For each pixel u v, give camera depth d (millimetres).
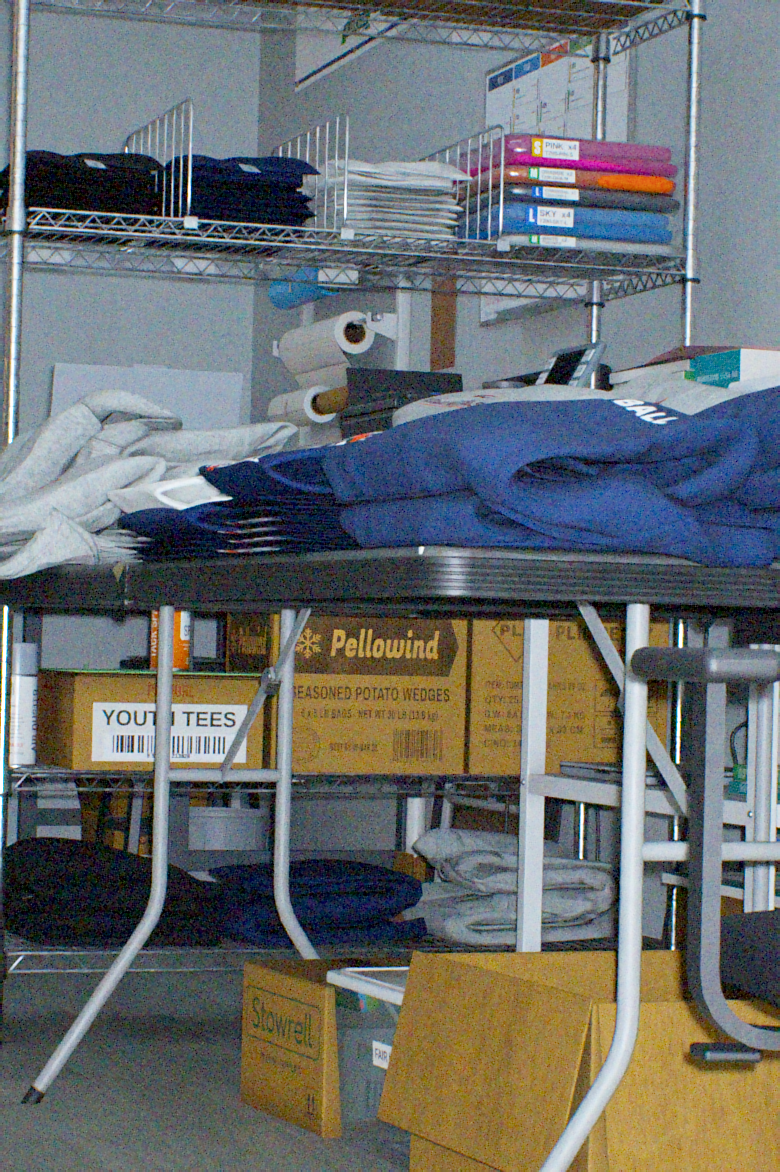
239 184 5044
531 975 3541
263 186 5045
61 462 4106
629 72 5793
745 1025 2217
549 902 5146
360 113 7403
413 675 4980
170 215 5075
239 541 3066
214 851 6531
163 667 4252
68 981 5675
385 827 7062
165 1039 4886
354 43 7457
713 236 5438
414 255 4986
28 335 8044
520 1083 3147
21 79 4779
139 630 8137
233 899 5160
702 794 2221
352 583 2792
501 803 6023
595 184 5131
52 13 8072
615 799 4281
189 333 8189
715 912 2215
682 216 5569
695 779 2242
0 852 4759
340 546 2948
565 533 2586
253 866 5176
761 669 2140
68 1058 4636
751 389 3991
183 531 3241
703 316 5468
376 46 7300
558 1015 3104
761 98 5267
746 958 2265
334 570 2837
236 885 5182
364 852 6643
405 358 6992
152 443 4147
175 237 4852
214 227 4983
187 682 4848
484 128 6538
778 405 2716
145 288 8150
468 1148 3224
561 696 5069
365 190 5088
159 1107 4173
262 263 5372
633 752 2868
